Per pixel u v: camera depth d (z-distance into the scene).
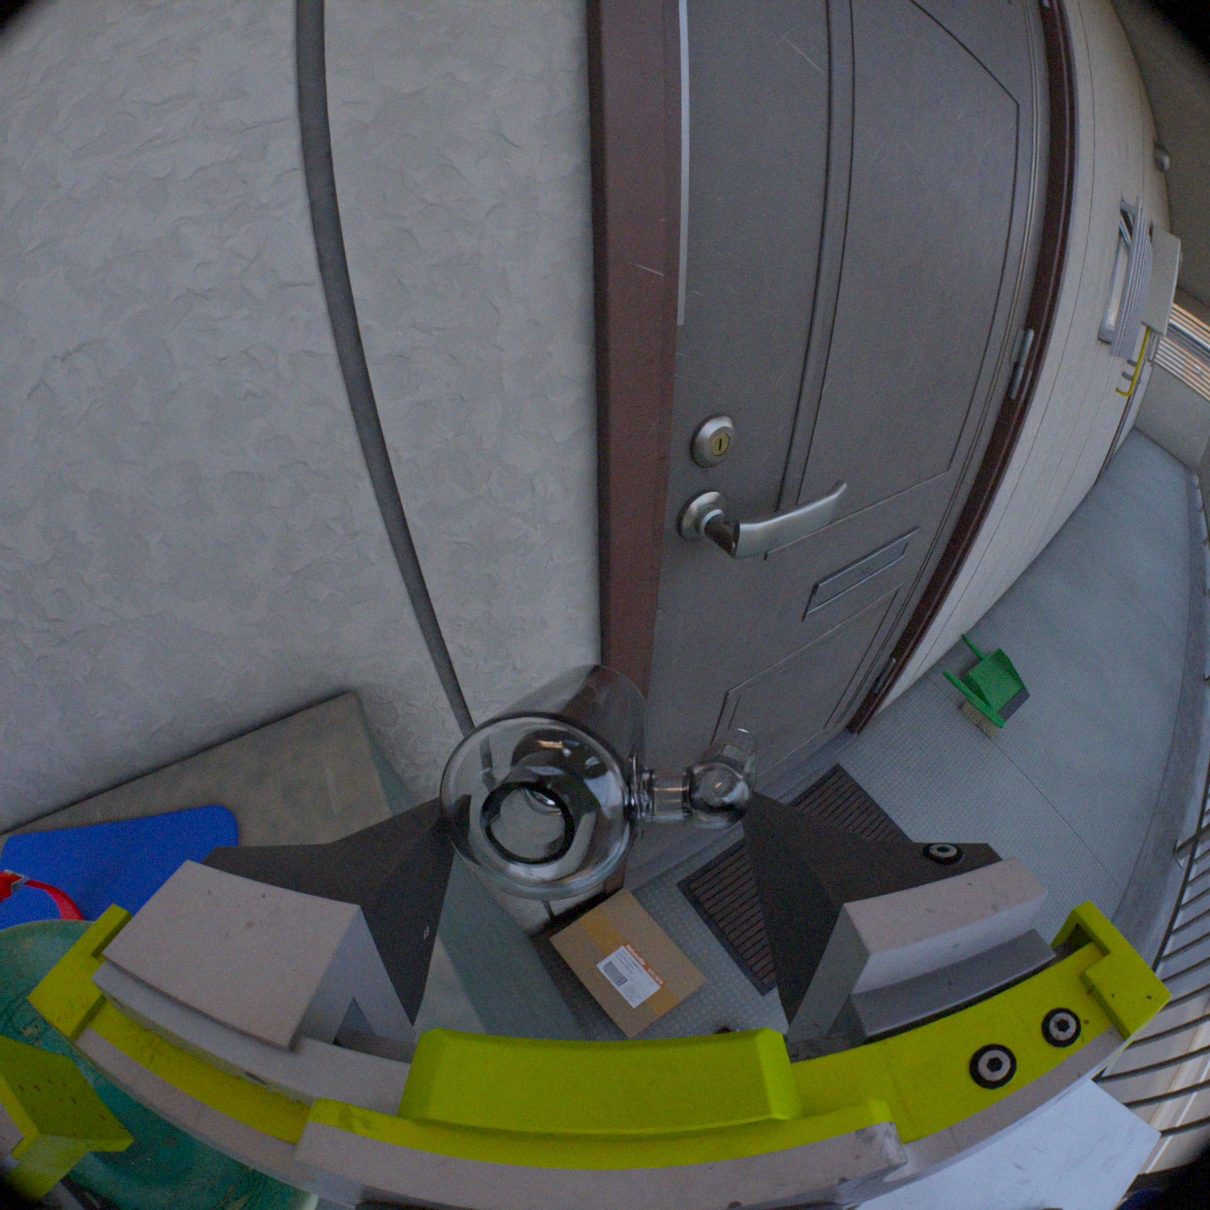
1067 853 0.895
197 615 0.210
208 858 0.068
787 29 0.152
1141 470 2.955
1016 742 1.197
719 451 0.352
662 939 0.841
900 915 0.055
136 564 0.176
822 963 0.063
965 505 0.767
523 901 0.740
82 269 0.091
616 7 0.107
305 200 0.131
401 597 0.275
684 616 0.478
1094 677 1.325
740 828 1.128
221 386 0.159
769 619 0.580
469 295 0.192
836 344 0.350
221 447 0.174
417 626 0.294
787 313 0.310
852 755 1.247
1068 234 0.370
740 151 0.212
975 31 0.145
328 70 0.095
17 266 0.067
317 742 0.256
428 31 0.099
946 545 0.829
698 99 0.180
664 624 0.469
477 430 0.237
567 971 0.897
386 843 0.087
